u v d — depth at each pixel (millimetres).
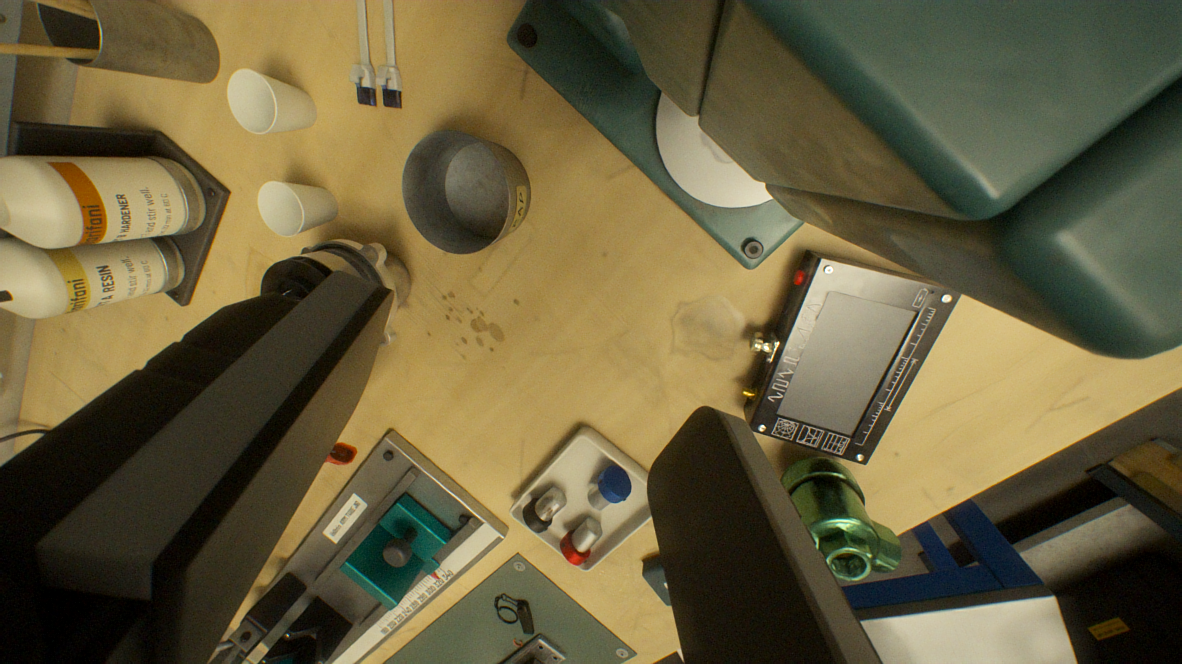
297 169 352
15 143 293
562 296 337
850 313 268
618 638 450
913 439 312
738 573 52
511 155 298
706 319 317
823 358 281
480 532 425
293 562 515
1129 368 267
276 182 312
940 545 846
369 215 352
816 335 277
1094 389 276
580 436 356
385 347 393
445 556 450
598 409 364
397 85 304
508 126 303
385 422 424
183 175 357
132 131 348
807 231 282
